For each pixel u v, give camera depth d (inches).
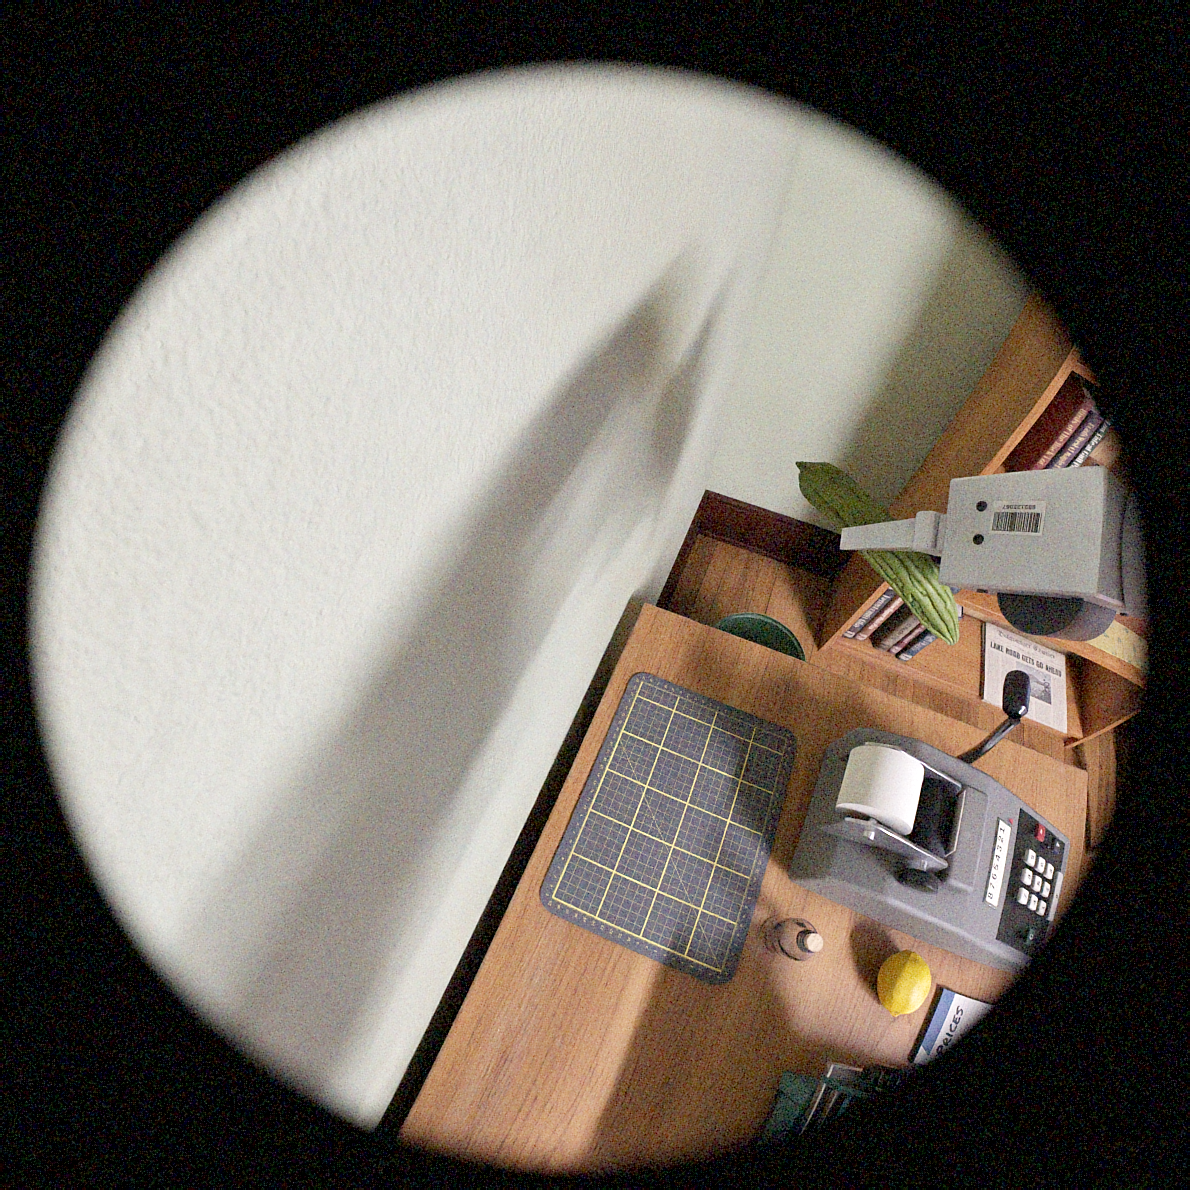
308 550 4.31
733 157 13.12
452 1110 15.69
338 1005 8.52
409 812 8.79
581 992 18.08
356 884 7.65
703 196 11.80
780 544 63.42
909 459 46.91
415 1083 20.52
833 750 21.50
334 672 5.31
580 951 18.84
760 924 19.35
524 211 5.24
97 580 2.59
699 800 21.80
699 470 42.26
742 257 21.88
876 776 15.75
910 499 45.59
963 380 38.42
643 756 22.75
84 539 2.43
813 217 33.64
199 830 4.05
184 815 3.83
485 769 12.63
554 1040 17.18
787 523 60.24
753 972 18.43
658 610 26.82
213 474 3.15
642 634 26.07
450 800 10.81
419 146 3.47
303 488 3.99
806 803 21.85
